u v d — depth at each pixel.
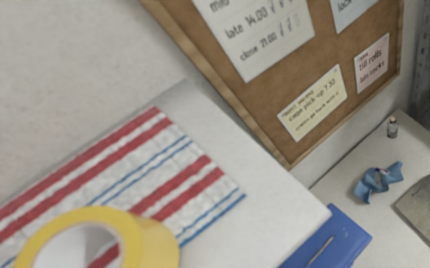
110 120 0.384
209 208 0.347
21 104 0.311
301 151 0.748
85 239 0.310
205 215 0.345
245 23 0.416
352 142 0.971
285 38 0.481
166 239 0.317
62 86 0.327
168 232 0.329
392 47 0.748
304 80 0.583
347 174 0.952
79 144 0.377
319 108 0.678
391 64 0.800
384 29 0.672
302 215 0.350
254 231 0.343
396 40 0.740
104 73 0.347
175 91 0.407
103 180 0.358
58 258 0.295
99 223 0.290
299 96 0.601
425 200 0.905
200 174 0.362
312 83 0.606
